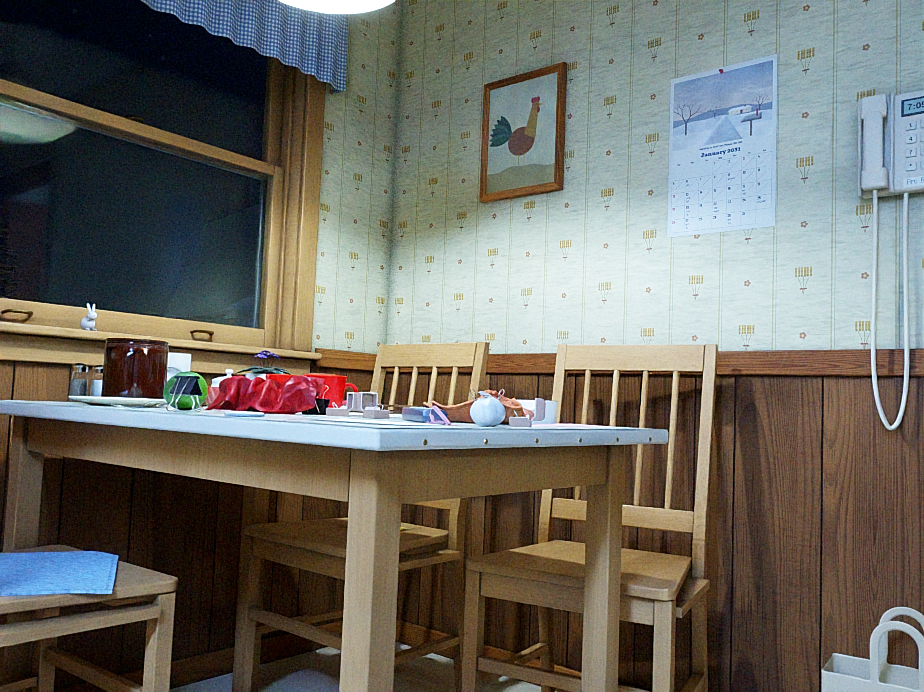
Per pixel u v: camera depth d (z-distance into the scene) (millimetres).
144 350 1683
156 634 1384
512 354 2386
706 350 1913
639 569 1672
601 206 2244
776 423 1891
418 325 2657
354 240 2639
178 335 2212
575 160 2312
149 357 1689
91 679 1518
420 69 2747
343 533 1972
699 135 2072
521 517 2333
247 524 2105
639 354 1987
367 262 2683
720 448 1972
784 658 1837
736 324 1971
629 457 2127
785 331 1894
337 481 1041
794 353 1865
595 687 1422
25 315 1904
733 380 1964
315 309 2507
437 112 2680
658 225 2127
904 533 1703
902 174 1729
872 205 1794
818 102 1888
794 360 1864
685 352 1932
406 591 2597
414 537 1956
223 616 2238
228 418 1095
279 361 2382
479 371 2104
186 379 1272
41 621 1261
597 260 2238
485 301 2483
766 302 1928
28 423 1657
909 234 1742
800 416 1857
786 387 1882
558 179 2321
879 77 1806
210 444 1231
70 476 1917
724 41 2050
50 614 1642
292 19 2379
